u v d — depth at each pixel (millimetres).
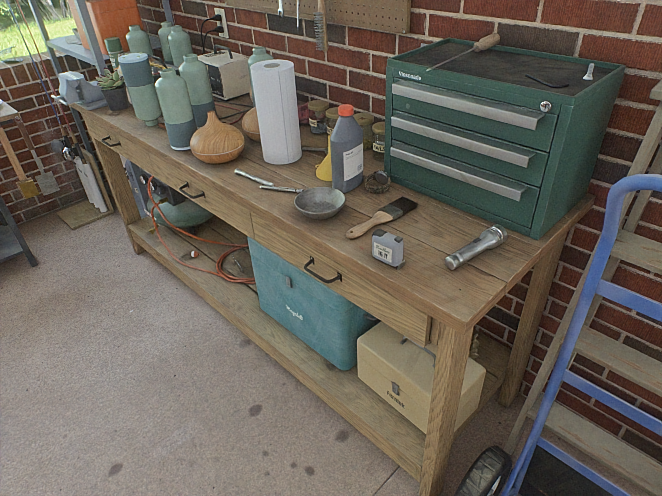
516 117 936
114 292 2329
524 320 1465
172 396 1816
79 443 1671
